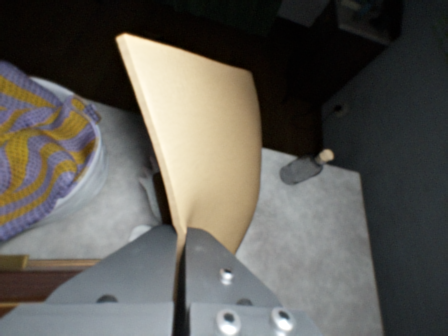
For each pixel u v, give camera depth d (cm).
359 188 38.7
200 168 12.0
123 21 160.7
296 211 33.7
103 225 26.3
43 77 128.0
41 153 21.5
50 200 18.6
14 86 23.0
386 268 90.0
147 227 25.3
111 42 150.5
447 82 84.5
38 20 142.3
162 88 9.0
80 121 21.8
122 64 145.8
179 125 10.0
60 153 21.3
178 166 9.6
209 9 154.9
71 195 20.4
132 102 136.6
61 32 143.2
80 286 6.0
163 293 6.2
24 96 24.1
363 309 30.4
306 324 5.2
